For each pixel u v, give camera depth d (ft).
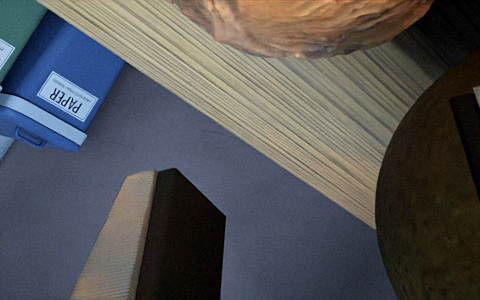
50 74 7.748
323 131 0.869
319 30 0.334
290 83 0.763
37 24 7.647
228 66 0.788
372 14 0.328
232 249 6.710
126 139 8.390
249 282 6.410
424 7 0.351
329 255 6.137
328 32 0.335
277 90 0.798
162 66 0.877
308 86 0.750
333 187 1.103
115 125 8.641
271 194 6.827
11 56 7.461
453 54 0.566
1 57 7.386
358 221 6.172
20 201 8.794
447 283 0.330
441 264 0.331
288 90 0.785
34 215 8.505
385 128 0.778
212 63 0.798
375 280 5.791
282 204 6.694
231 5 0.336
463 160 0.327
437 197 0.335
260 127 0.956
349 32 0.338
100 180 8.230
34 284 7.852
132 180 0.251
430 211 0.337
